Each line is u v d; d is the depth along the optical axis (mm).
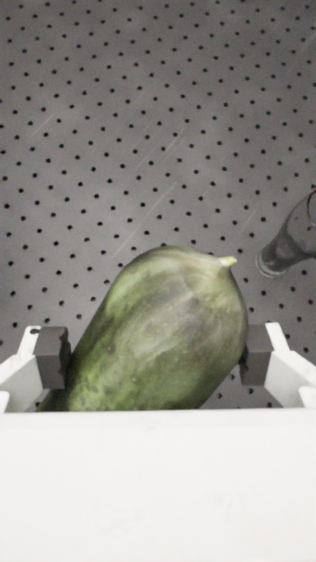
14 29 533
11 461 98
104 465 97
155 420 108
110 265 472
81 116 511
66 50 530
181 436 104
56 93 516
